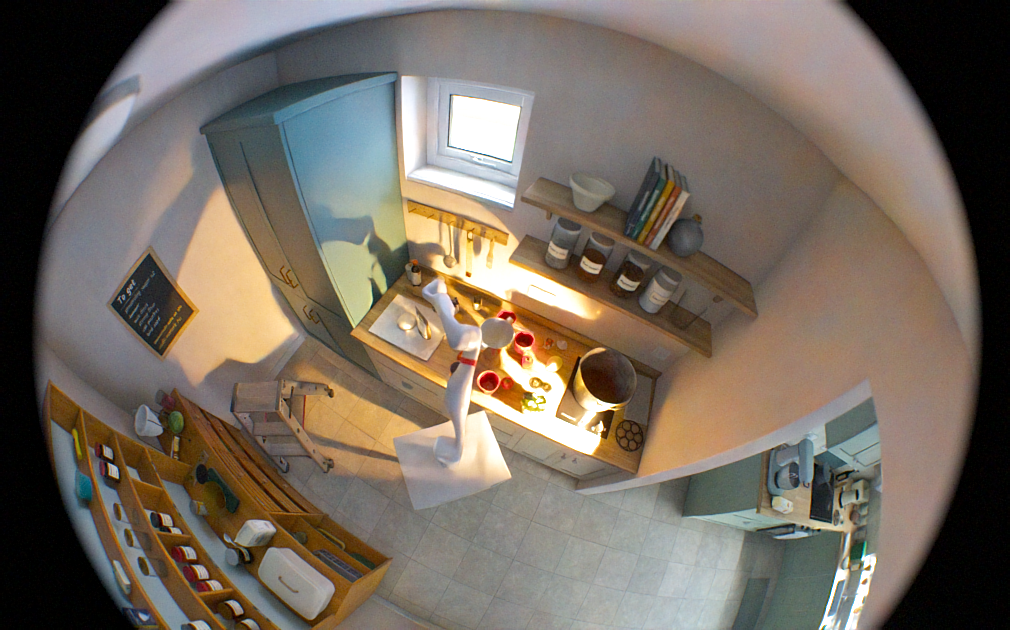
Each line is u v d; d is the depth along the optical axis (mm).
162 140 434
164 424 863
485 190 1261
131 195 397
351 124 826
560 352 1625
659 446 1220
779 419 566
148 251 648
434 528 1748
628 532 1863
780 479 1184
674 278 968
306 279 1345
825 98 106
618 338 1537
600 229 893
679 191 680
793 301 651
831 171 416
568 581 1620
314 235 967
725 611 1339
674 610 1433
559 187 998
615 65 591
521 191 1119
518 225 1263
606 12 310
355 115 814
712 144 641
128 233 468
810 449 1085
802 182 525
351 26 636
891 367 211
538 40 604
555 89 734
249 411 1265
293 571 702
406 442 1263
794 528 1208
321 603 659
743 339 903
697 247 812
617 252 1147
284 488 1454
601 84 662
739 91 455
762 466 1367
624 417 1450
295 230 999
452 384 987
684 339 1077
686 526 1892
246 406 1274
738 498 1435
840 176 398
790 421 518
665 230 800
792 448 1225
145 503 349
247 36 200
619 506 1984
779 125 450
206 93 525
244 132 607
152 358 835
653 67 543
